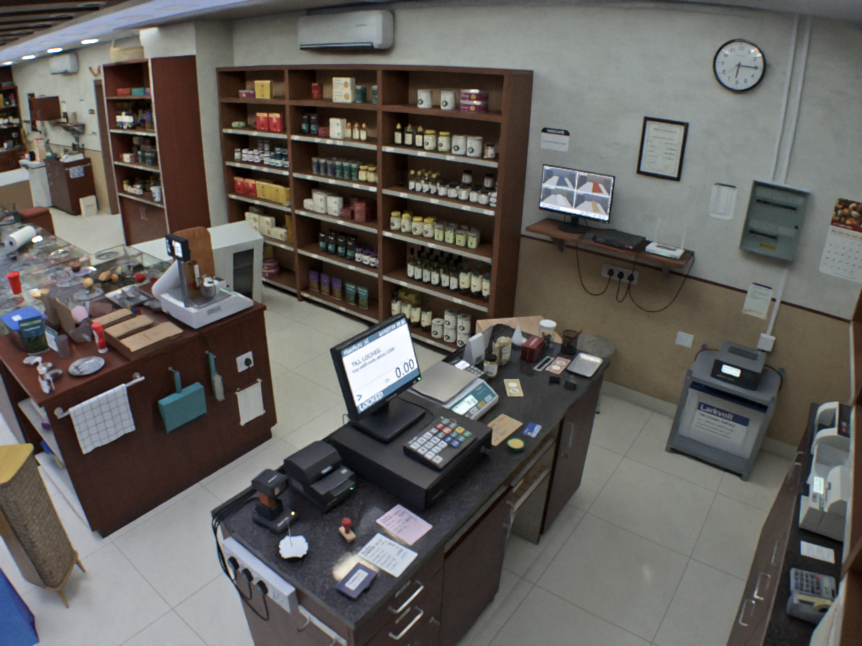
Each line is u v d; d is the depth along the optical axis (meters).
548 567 2.651
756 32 2.686
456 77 3.934
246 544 1.652
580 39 3.316
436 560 1.756
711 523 2.884
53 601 2.259
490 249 4.091
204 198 5.605
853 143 2.576
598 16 3.192
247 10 4.236
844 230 2.756
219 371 3.043
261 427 3.427
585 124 3.505
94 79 7.449
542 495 2.644
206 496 3.020
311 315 5.174
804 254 2.943
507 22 3.561
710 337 3.470
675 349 3.649
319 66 4.261
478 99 3.592
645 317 3.710
